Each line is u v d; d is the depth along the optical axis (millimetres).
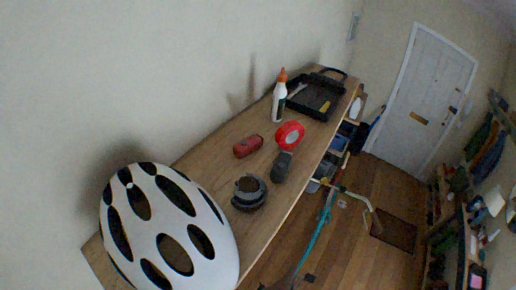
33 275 111
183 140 415
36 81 105
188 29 287
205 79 389
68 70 145
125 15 178
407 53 1679
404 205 2116
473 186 1254
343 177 2430
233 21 366
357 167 2574
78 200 221
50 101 137
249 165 423
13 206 95
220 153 443
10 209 88
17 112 90
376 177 2457
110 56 194
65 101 159
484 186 1096
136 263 148
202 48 339
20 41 55
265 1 410
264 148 464
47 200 162
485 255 668
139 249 153
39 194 146
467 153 1510
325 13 796
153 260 150
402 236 1788
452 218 1263
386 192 2272
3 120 69
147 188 215
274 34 525
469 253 767
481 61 985
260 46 498
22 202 114
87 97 190
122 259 153
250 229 320
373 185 2353
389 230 1861
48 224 164
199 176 392
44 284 133
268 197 369
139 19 201
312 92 690
